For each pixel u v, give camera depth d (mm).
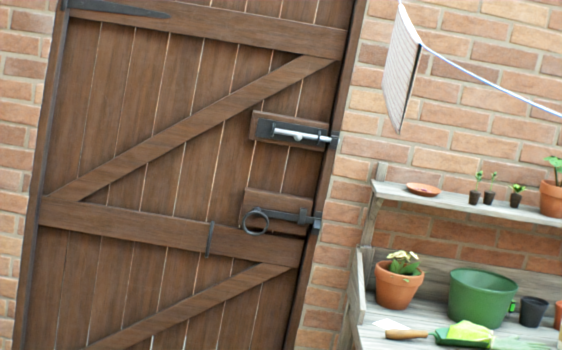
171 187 3286
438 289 3297
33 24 3100
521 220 3088
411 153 3222
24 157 3202
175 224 3290
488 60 3152
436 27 3125
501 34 3133
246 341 3418
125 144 3249
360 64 3152
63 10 3096
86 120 3229
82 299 3374
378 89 3171
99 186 3258
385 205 3260
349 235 3280
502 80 3168
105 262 3343
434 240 3292
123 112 3224
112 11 3120
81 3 3109
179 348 3421
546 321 3281
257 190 3266
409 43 2538
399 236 3285
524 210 3164
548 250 3306
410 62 2487
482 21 3122
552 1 3108
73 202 3267
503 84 3171
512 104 3186
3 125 3176
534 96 3183
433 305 3256
